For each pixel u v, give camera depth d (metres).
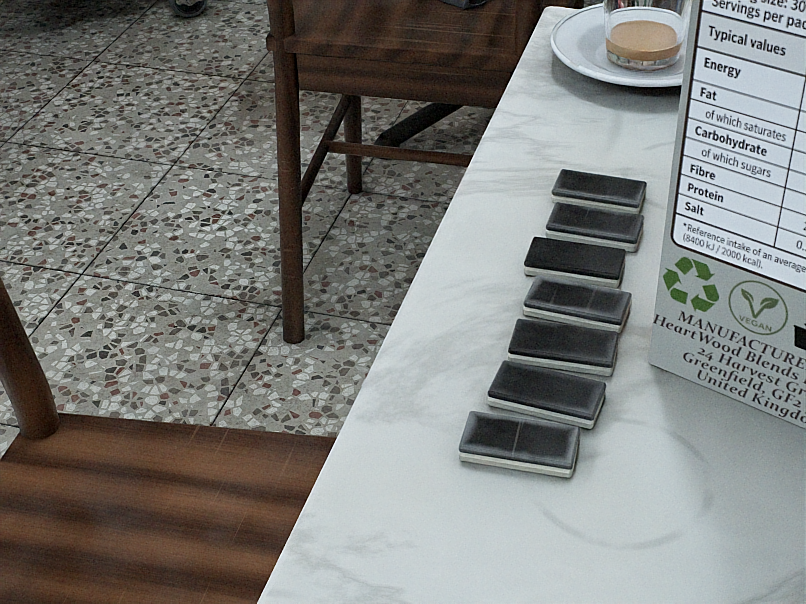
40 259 1.939
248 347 1.755
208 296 1.852
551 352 0.566
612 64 0.799
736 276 0.515
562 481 0.514
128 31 2.591
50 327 1.802
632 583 0.470
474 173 0.708
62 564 0.861
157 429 0.968
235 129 2.251
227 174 2.127
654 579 0.472
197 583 0.845
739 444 0.528
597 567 0.477
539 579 0.473
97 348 1.761
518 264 0.636
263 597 0.470
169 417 1.643
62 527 0.889
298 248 1.682
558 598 0.466
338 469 0.522
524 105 0.770
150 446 0.953
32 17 2.658
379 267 1.900
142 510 0.900
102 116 2.302
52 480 0.927
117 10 2.676
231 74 2.424
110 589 0.843
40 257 1.943
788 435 0.532
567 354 0.564
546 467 0.514
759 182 0.485
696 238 0.518
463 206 0.681
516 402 0.543
